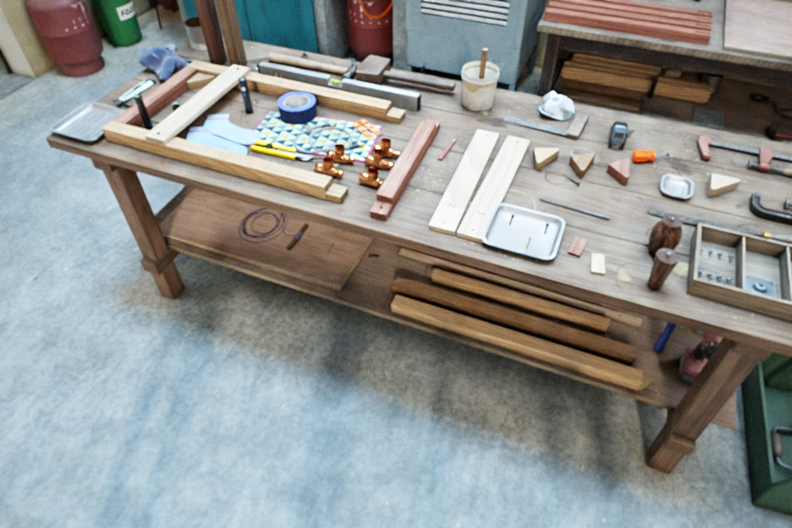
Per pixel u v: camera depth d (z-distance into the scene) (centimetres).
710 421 153.5
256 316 223.2
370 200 154.5
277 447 185.6
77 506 173.5
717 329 124.8
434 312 186.9
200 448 185.8
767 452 169.0
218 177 162.4
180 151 165.3
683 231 144.4
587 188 156.7
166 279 221.0
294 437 188.0
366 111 181.7
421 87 195.3
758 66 247.3
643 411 192.7
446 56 306.8
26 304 229.1
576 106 185.5
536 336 184.5
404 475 178.6
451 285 198.9
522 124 178.1
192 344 214.4
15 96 341.5
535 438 186.5
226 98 192.1
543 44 344.7
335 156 164.4
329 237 216.9
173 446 186.4
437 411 193.8
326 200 154.7
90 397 199.4
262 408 195.5
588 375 174.8
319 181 153.2
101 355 211.5
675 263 123.2
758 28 261.0
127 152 171.4
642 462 180.4
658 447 172.0
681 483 175.7
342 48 361.8
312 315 223.2
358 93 189.2
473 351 210.4
